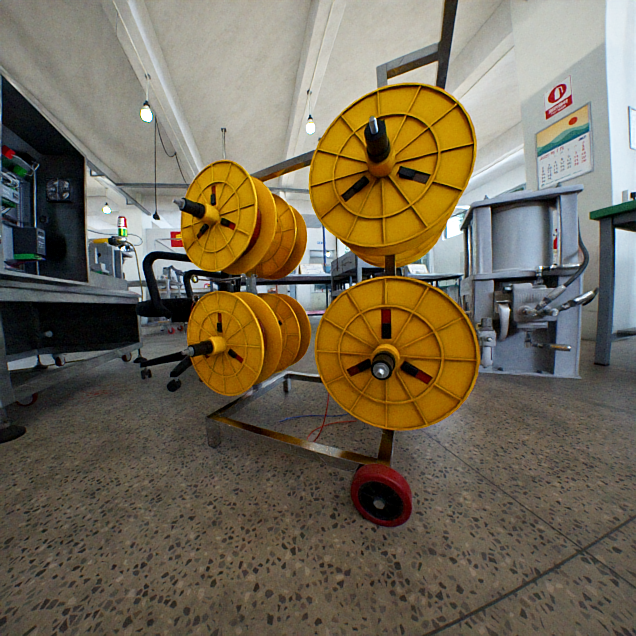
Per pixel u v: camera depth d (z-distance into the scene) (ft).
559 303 2.851
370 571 0.880
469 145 1.057
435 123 1.114
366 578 0.853
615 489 1.103
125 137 11.608
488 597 0.733
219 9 6.362
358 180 1.306
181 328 11.474
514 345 3.310
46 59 6.944
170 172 15.482
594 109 4.431
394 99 1.190
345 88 9.744
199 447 1.822
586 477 1.221
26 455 1.582
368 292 1.354
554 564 0.805
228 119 11.225
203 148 13.318
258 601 0.778
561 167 5.216
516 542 0.923
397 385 1.320
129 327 4.918
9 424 1.818
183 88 9.153
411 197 1.203
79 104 9.059
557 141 5.215
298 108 9.374
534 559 0.838
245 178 1.692
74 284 2.948
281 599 0.786
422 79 9.235
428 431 1.930
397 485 1.037
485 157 13.728
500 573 0.809
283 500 1.288
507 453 1.546
